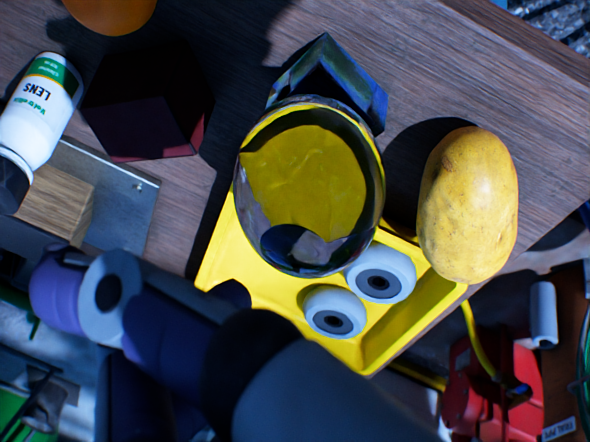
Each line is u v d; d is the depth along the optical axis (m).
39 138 0.422
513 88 0.379
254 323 0.112
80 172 0.544
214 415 0.110
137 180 0.532
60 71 0.445
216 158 0.498
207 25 0.402
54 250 0.148
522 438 1.878
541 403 1.929
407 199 0.477
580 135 0.393
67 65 0.452
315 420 0.095
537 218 0.458
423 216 0.405
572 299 1.615
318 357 0.107
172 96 0.394
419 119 0.416
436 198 0.387
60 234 0.524
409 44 0.375
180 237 0.598
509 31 0.364
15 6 0.431
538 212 0.453
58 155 0.534
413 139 0.430
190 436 0.178
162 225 0.590
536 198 0.443
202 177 0.520
